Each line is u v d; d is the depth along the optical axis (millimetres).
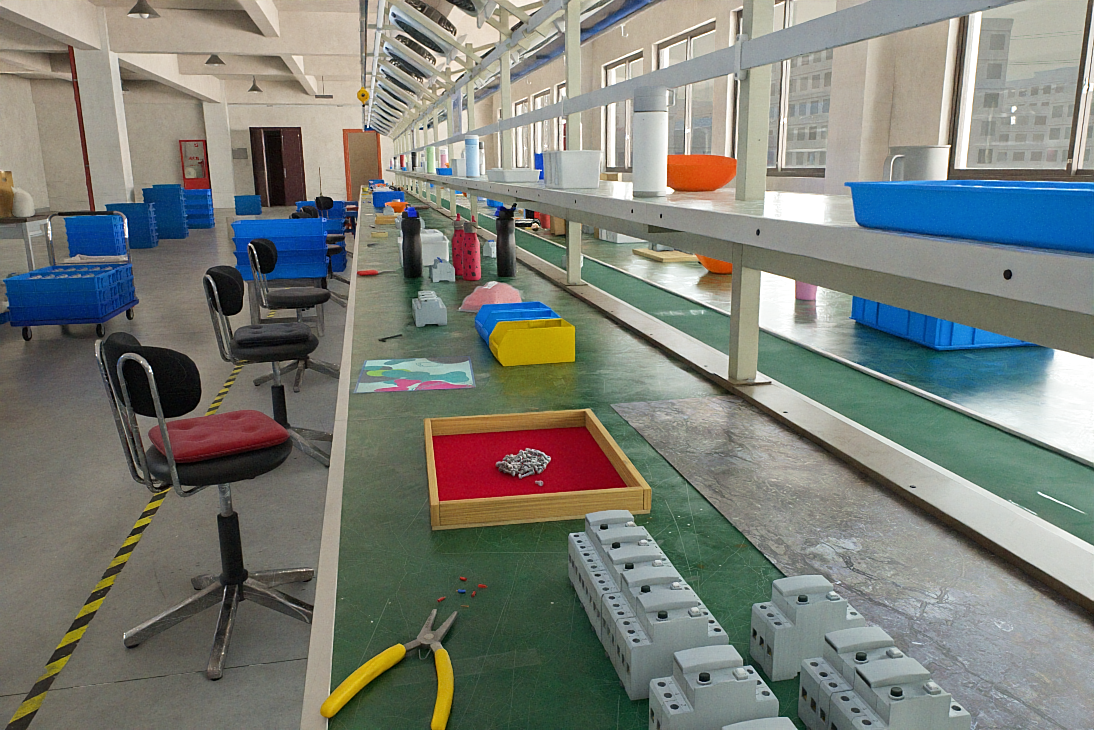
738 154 1481
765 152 1457
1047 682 668
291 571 2337
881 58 6377
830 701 584
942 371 1652
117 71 13506
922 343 1867
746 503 1024
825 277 1222
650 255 3653
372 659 688
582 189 2205
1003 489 1061
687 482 1097
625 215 1519
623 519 828
